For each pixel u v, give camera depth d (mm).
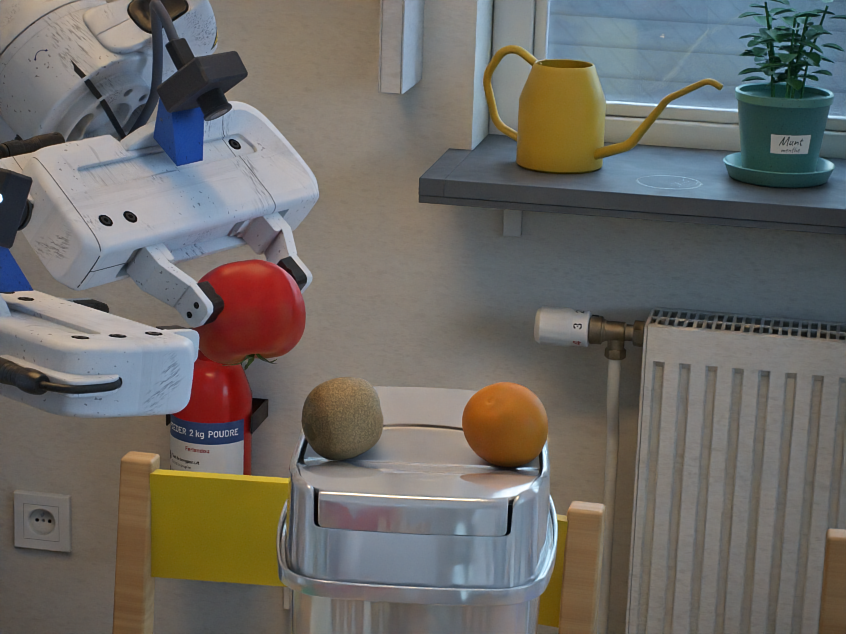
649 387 2758
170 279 1157
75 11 1211
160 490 1774
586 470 2941
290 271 1220
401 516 1175
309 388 2990
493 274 2896
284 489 1763
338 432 1256
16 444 3100
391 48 2716
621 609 2983
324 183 2910
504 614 1193
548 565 1216
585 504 1708
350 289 2941
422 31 2821
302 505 1186
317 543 1185
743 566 2795
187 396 1038
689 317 2794
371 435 1270
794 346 2707
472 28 2816
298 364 2984
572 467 2944
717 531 2790
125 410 1015
